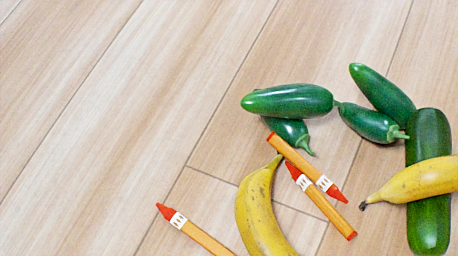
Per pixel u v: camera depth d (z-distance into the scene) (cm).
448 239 48.1
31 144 58.5
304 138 55.5
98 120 59.8
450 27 65.3
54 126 59.5
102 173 56.5
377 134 53.8
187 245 52.4
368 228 52.6
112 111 60.3
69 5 68.7
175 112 60.0
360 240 52.1
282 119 55.8
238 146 57.7
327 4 67.4
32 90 62.1
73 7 68.5
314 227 52.9
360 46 63.9
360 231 52.5
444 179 46.5
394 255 51.2
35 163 57.3
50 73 63.3
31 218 54.1
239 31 65.5
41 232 53.3
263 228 49.4
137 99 61.0
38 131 59.3
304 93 53.6
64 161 57.3
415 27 65.3
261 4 67.7
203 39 65.0
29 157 57.7
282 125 55.7
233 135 58.3
